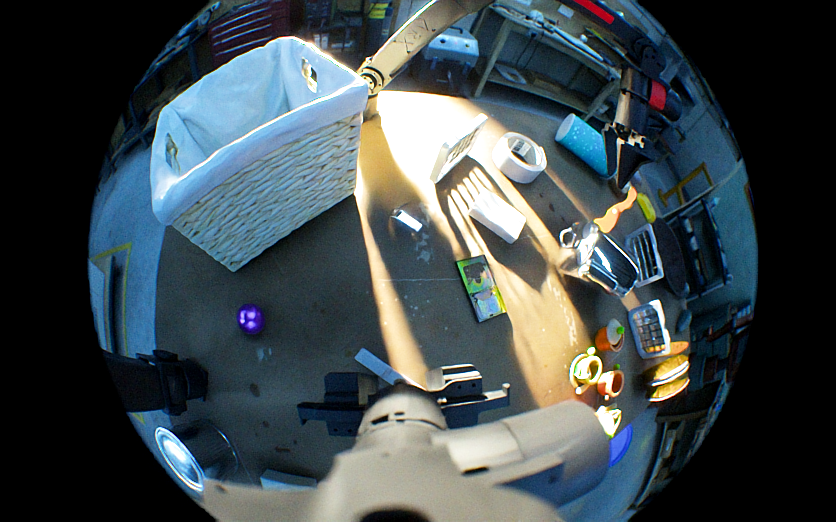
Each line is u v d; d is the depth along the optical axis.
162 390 0.122
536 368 0.366
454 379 0.183
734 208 0.749
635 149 0.227
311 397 0.287
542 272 0.431
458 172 0.469
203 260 0.309
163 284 0.270
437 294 0.377
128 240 0.824
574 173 0.566
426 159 0.464
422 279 0.380
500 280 0.407
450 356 0.348
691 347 1.180
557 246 0.461
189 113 0.207
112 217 0.762
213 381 0.252
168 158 1.106
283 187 0.262
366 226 0.391
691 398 1.114
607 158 0.334
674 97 0.159
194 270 0.299
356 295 0.351
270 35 0.956
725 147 1.262
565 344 0.392
